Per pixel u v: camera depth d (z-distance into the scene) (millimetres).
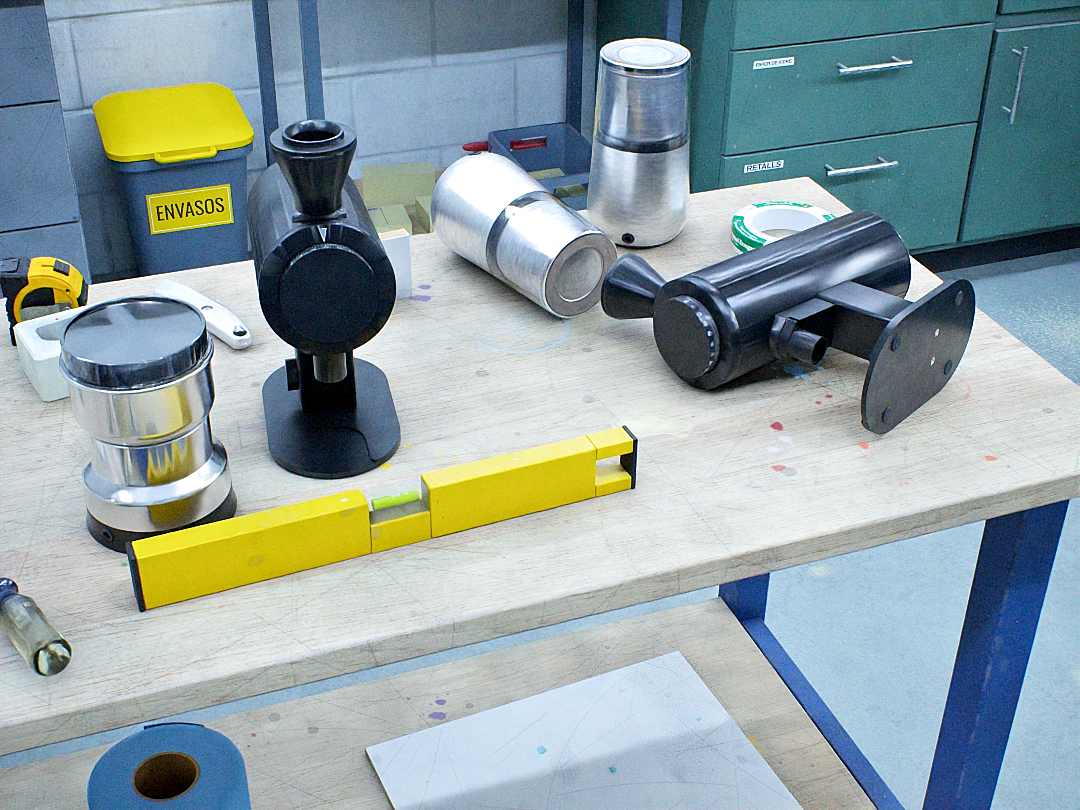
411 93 3395
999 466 1214
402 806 1627
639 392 1308
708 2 2878
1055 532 1311
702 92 2977
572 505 1162
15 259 1350
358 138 3405
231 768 1421
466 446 1232
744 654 1860
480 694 1795
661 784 1659
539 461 1129
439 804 1631
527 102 3512
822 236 1348
